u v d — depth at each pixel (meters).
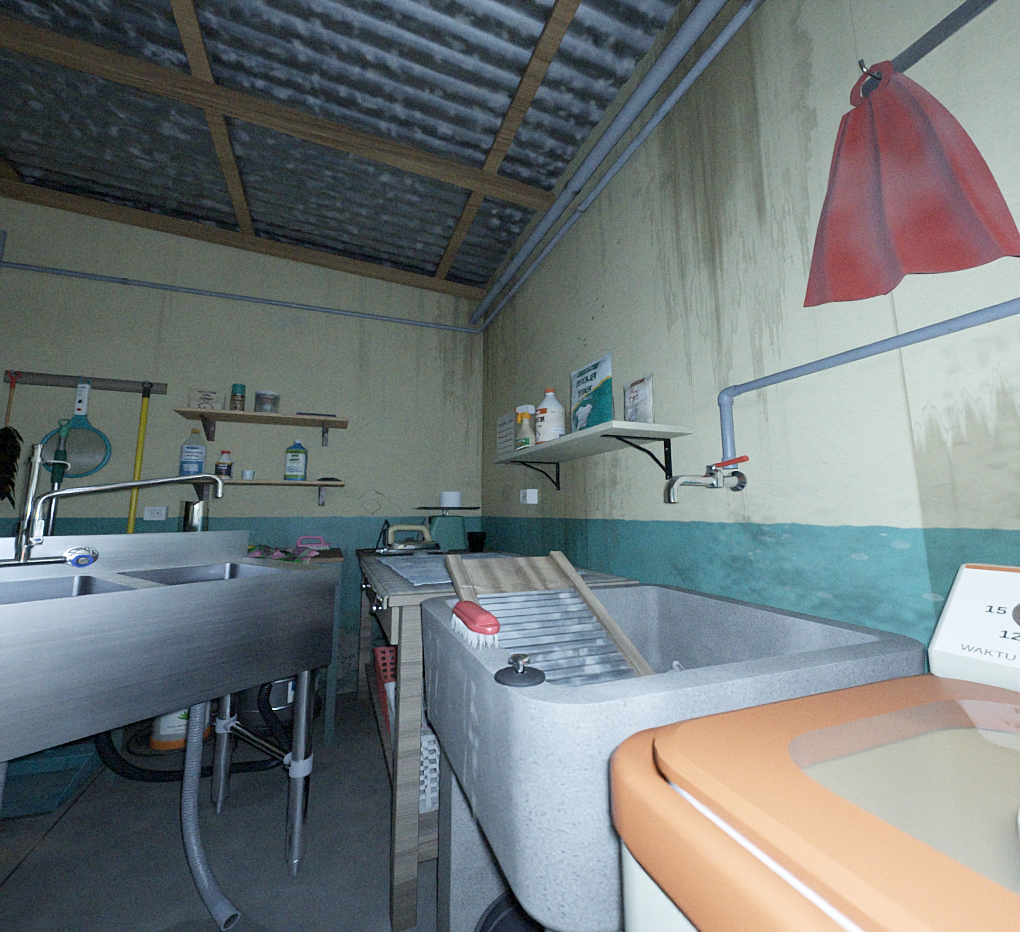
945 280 0.580
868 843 0.201
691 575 0.957
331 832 1.114
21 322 1.754
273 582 0.943
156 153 1.633
